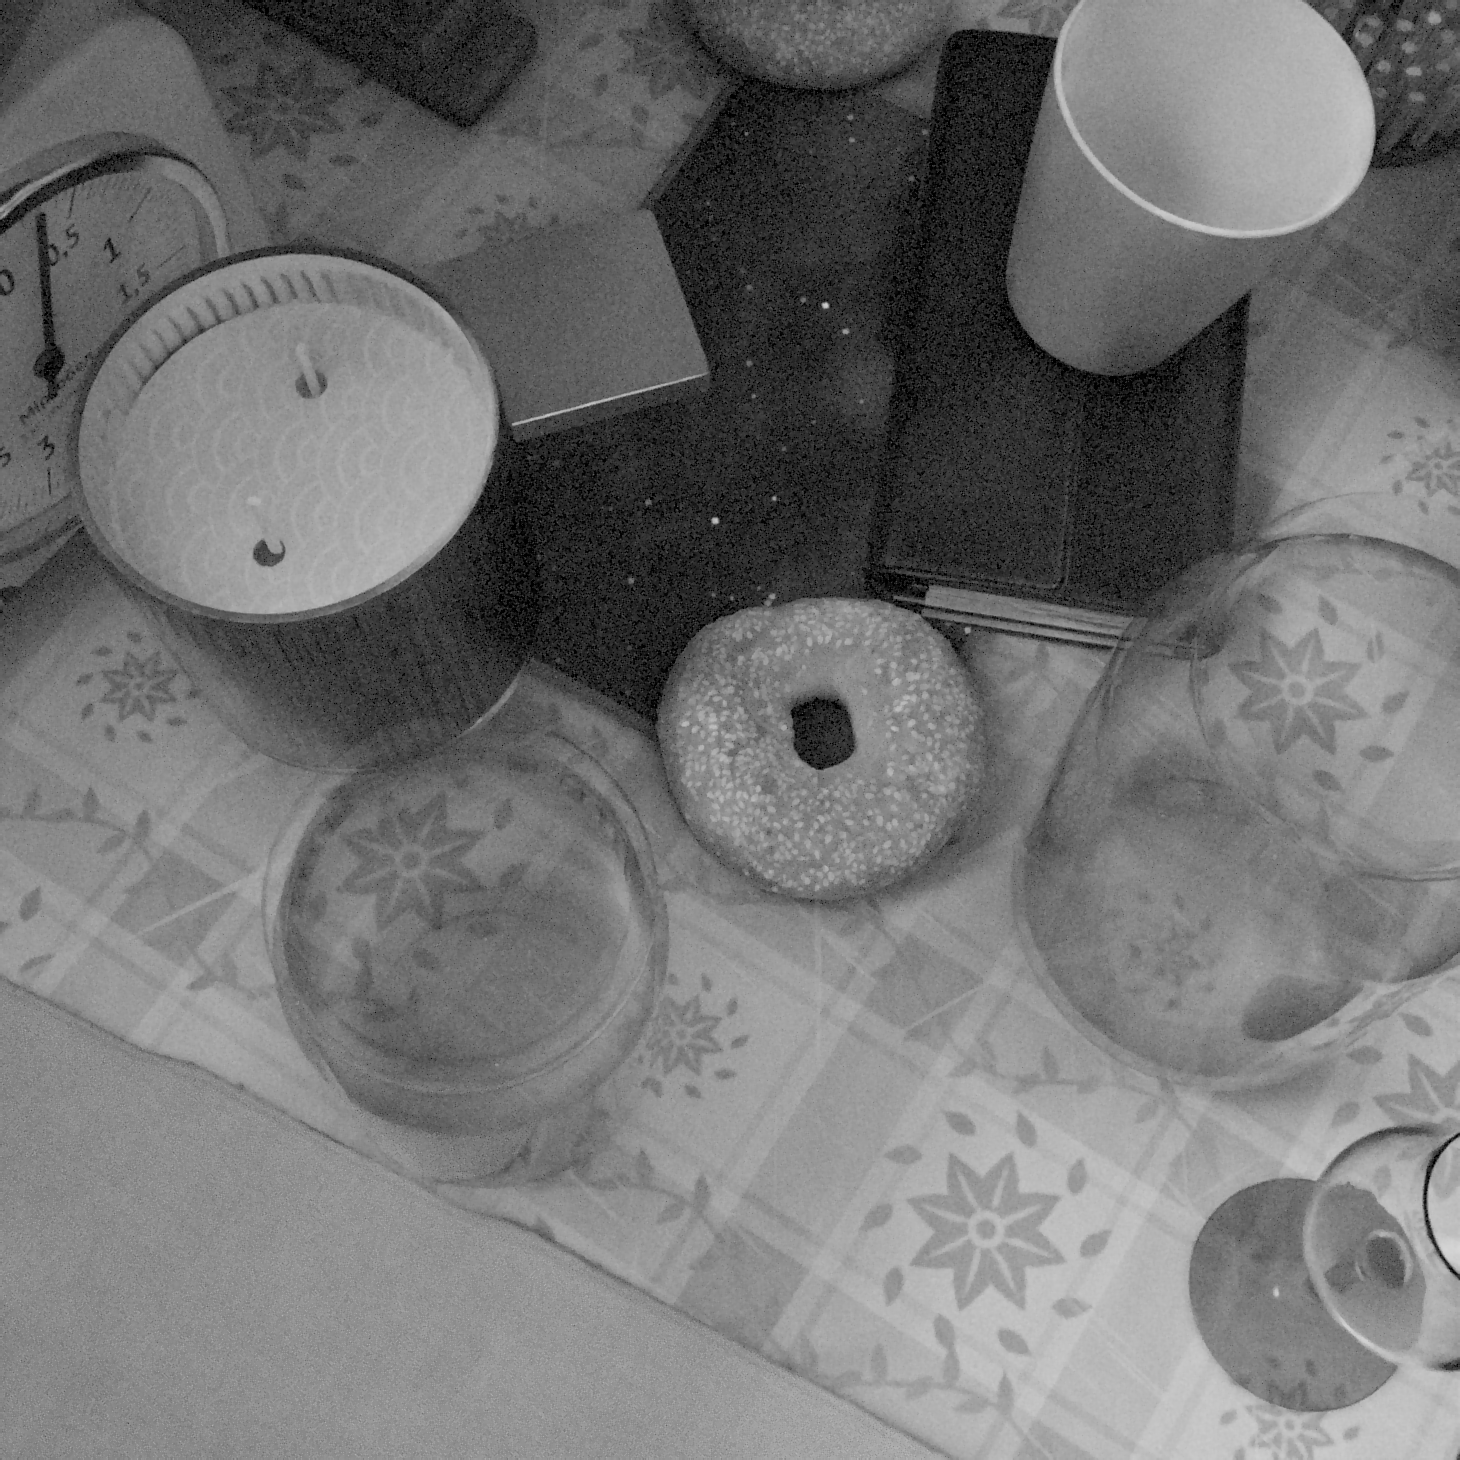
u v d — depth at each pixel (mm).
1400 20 618
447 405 472
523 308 594
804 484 587
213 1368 489
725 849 526
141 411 472
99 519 447
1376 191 639
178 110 494
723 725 529
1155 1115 524
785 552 578
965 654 569
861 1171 516
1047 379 572
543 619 567
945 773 527
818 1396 492
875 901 543
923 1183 515
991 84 610
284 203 619
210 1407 485
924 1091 524
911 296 584
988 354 574
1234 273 507
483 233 618
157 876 537
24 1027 518
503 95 638
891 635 542
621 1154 515
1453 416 608
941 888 545
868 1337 500
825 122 636
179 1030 522
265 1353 490
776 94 639
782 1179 514
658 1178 513
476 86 622
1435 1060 533
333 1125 514
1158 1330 504
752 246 617
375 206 620
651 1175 513
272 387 475
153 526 464
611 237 604
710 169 627
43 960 527
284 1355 490
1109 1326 504
